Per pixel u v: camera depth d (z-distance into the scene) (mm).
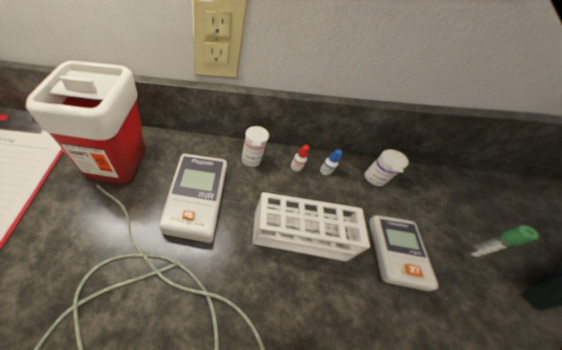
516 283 311
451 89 337
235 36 331
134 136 380
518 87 321
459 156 397
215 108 418
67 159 442
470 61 308
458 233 349
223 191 396
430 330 283
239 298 304
